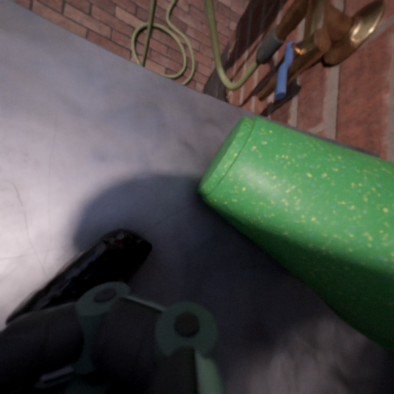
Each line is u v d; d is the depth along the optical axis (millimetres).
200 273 103
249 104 523
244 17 659
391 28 256
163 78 110
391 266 62
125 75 102
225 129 123
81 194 87
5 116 82
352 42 283
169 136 107
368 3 282
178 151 108
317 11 259
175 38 1103
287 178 63
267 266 121
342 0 328
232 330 106
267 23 519
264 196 66
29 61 87
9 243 77
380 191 62
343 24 274
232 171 66
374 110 248
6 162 79
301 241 68
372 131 244
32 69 87
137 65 105
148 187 98
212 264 107
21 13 89
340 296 76
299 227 66
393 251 61
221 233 112
